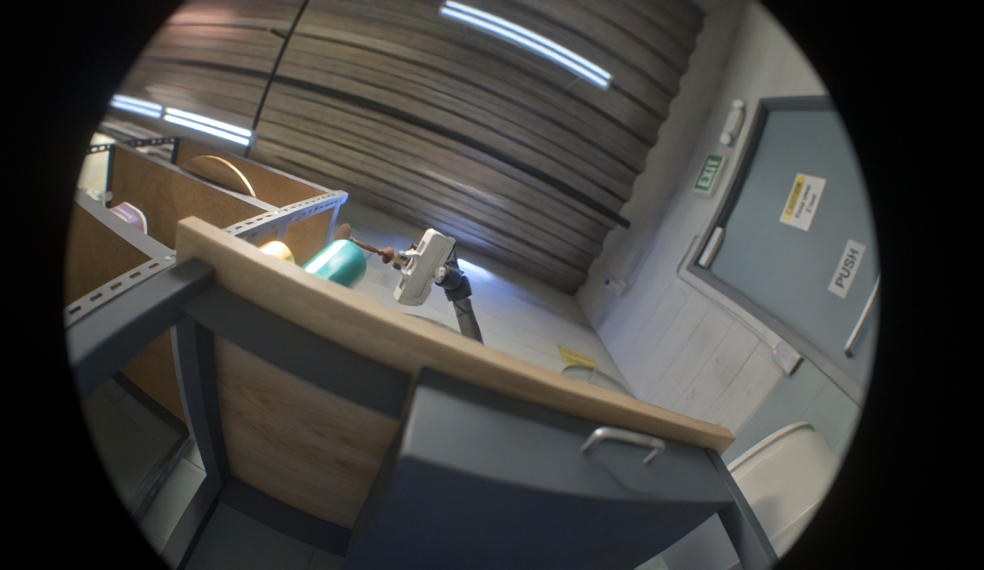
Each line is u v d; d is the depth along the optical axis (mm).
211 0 1716
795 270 964
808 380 726
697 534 463
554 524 264
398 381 312
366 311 308
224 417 382
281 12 1979
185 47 1921
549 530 270
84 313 177
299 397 353
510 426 289
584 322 2558
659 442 292
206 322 240
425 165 2602
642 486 269
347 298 312
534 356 1665
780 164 1125
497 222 2865
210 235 280
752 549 218
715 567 366
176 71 2030
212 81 2197
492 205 2759
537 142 2517
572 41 2192
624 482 268
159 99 2162
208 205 670
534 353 1696
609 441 324
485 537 274
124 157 580
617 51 2138
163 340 416
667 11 1945
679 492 275
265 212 685
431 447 229
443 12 1560
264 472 433
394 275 1792
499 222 2865
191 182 641
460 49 2259
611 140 2476
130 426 407
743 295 1219
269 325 287
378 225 2453
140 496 301
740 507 278
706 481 308
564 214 2821
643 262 2184
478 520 258
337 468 407
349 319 309
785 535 281
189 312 236
